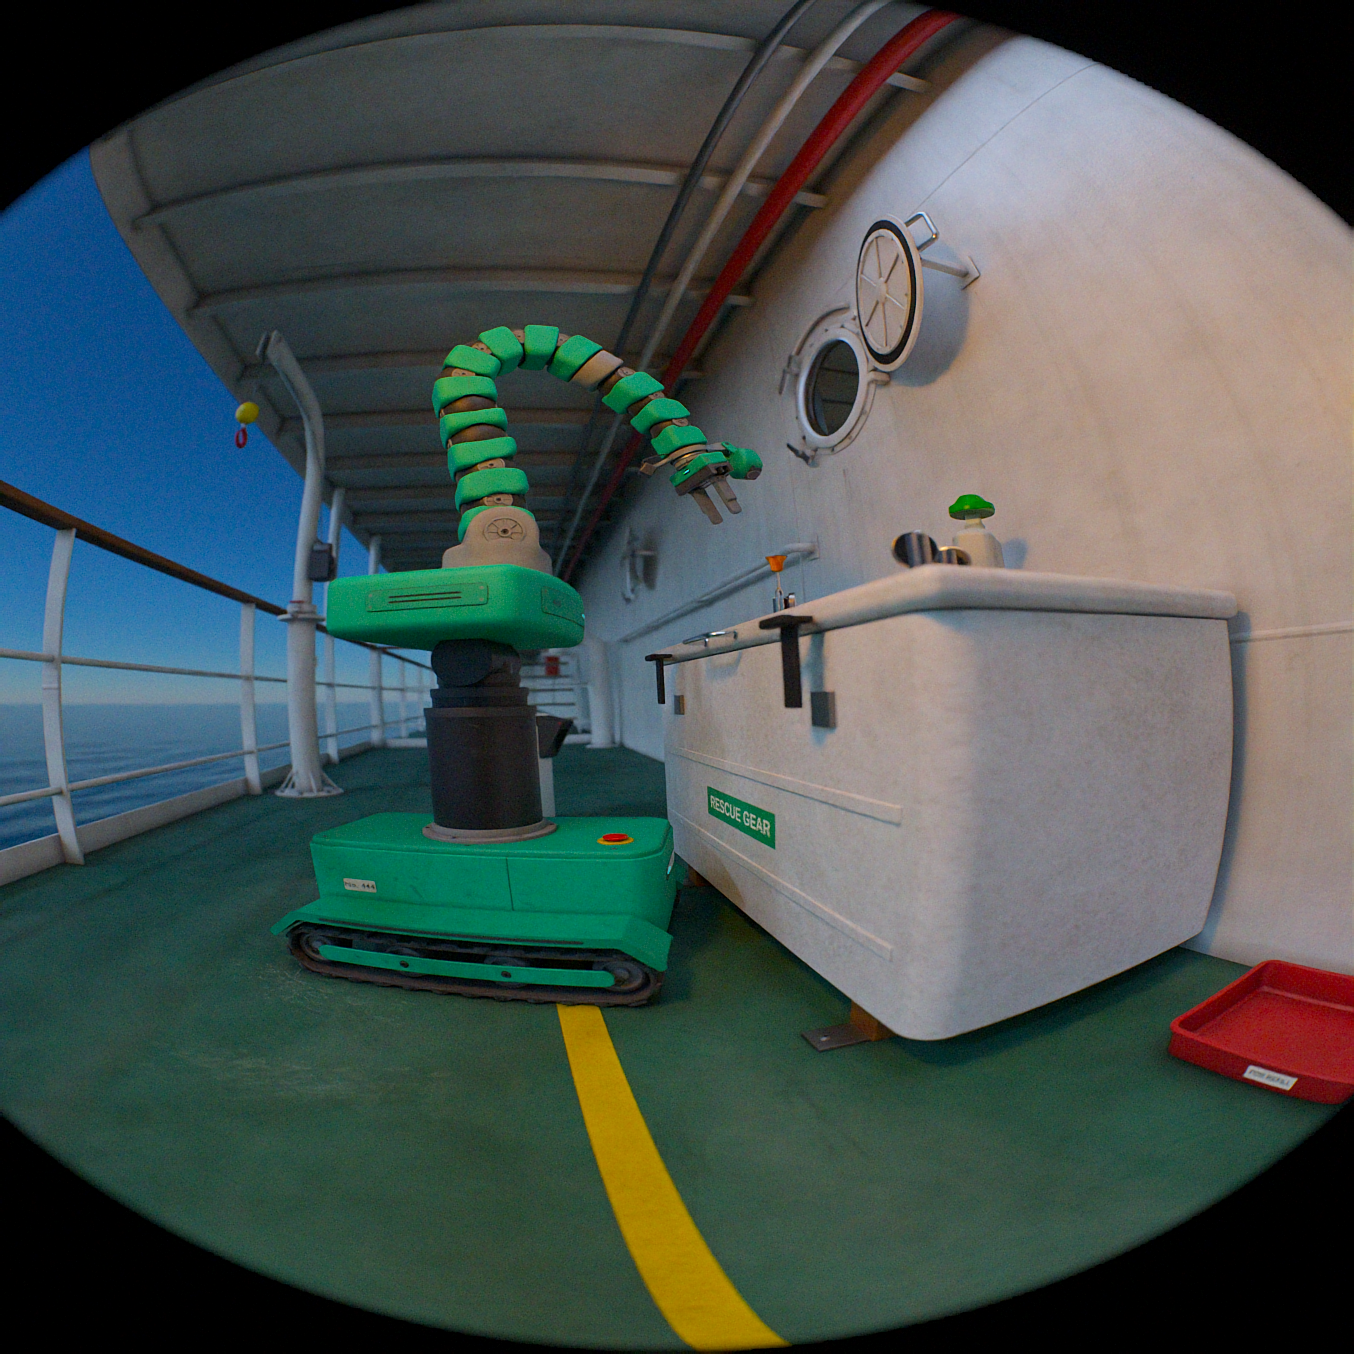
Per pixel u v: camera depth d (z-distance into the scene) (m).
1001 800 0.487
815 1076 0.505
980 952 0.476
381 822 0.982
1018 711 0.496
